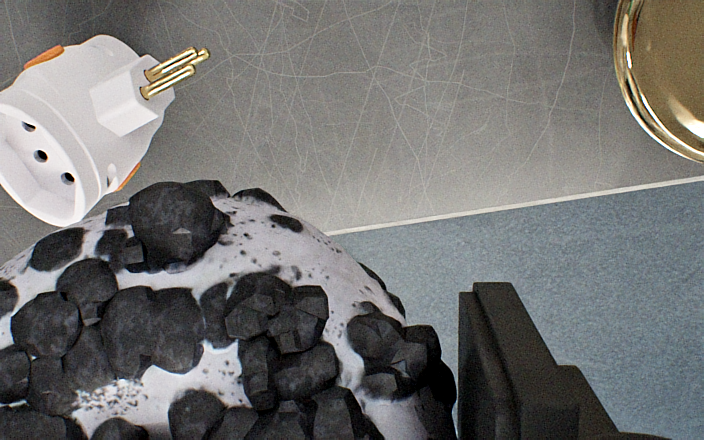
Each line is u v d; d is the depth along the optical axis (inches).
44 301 3.21
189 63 8.34
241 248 3.45
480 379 2.88
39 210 7.99
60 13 10.10
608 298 51.29
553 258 49.99
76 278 3.26
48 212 8.03
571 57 10.06
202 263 3.36
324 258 3.65
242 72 10.37
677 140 7.78
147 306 3.17
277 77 10.38
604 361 53.84
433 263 50.63
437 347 3.47
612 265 50.03
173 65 8.68
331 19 9.97
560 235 49.14
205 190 3.81
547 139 10.63
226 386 3.25
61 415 3.27
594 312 51.88
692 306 51.27
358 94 10.45
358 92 10.43
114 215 3.54
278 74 10.36
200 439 3.24
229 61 10.31
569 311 51.94
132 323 3.13
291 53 10.21
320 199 11.26
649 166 10.75
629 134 10.53
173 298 3.22
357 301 3.51
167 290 3.28
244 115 10.67
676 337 52.55
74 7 10.06
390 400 3.28
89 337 3.22
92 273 3.27
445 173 10.95
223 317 3.23
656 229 48.60
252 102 10.58
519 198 11.09
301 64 10.28
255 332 3.15
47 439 3.20
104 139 8.41
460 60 10.15
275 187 11.20
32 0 10.04
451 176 10.97
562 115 10.45
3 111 7.46
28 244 11.89
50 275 3.34
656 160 10.70
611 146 10.63
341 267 3.71
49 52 8.75
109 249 3.37
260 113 10.65
